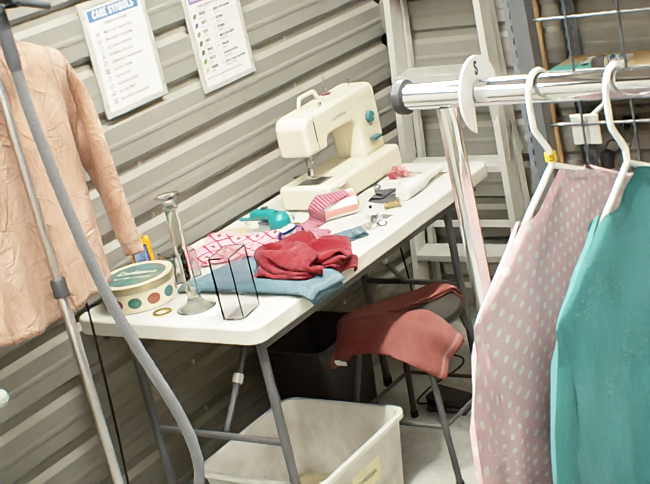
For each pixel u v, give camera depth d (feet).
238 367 11.458
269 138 13.605
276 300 10.698
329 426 12.673
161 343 12.314
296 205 12.825
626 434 4.689
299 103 12.819
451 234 13.323
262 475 12.505
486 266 5.276
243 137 13.266
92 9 11.563
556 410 4.337
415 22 15.056
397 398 14.202
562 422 4.341
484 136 15.130
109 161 10.167
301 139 12.506
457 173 5.143
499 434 4.558
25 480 11.079
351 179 12.842
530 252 4.717
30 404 11.039
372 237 11.683
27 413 11.095
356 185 12.911
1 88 9.411
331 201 12.292
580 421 4.399
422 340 11.916
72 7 11.487
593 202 5.148
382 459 11.912
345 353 12.202
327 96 13.082
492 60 14.177
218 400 13.071
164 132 12.340
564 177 4.925
